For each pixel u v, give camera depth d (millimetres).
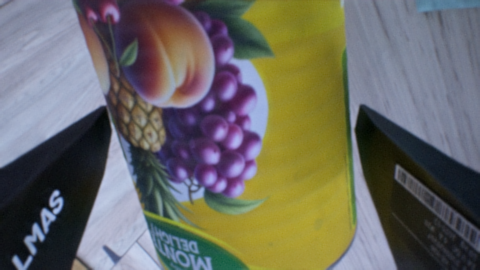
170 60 91
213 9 85
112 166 1496
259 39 90
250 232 110
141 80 96
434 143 206
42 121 1320
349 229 130
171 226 117
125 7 88
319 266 122
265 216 108
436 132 200
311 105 102
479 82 169
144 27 89
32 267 89
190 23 86
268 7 88
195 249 117
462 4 149
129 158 118
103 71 104
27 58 1276
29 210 86
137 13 88
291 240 114
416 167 93
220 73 91
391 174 105
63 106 1361
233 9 86
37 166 91
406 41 176
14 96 1259
